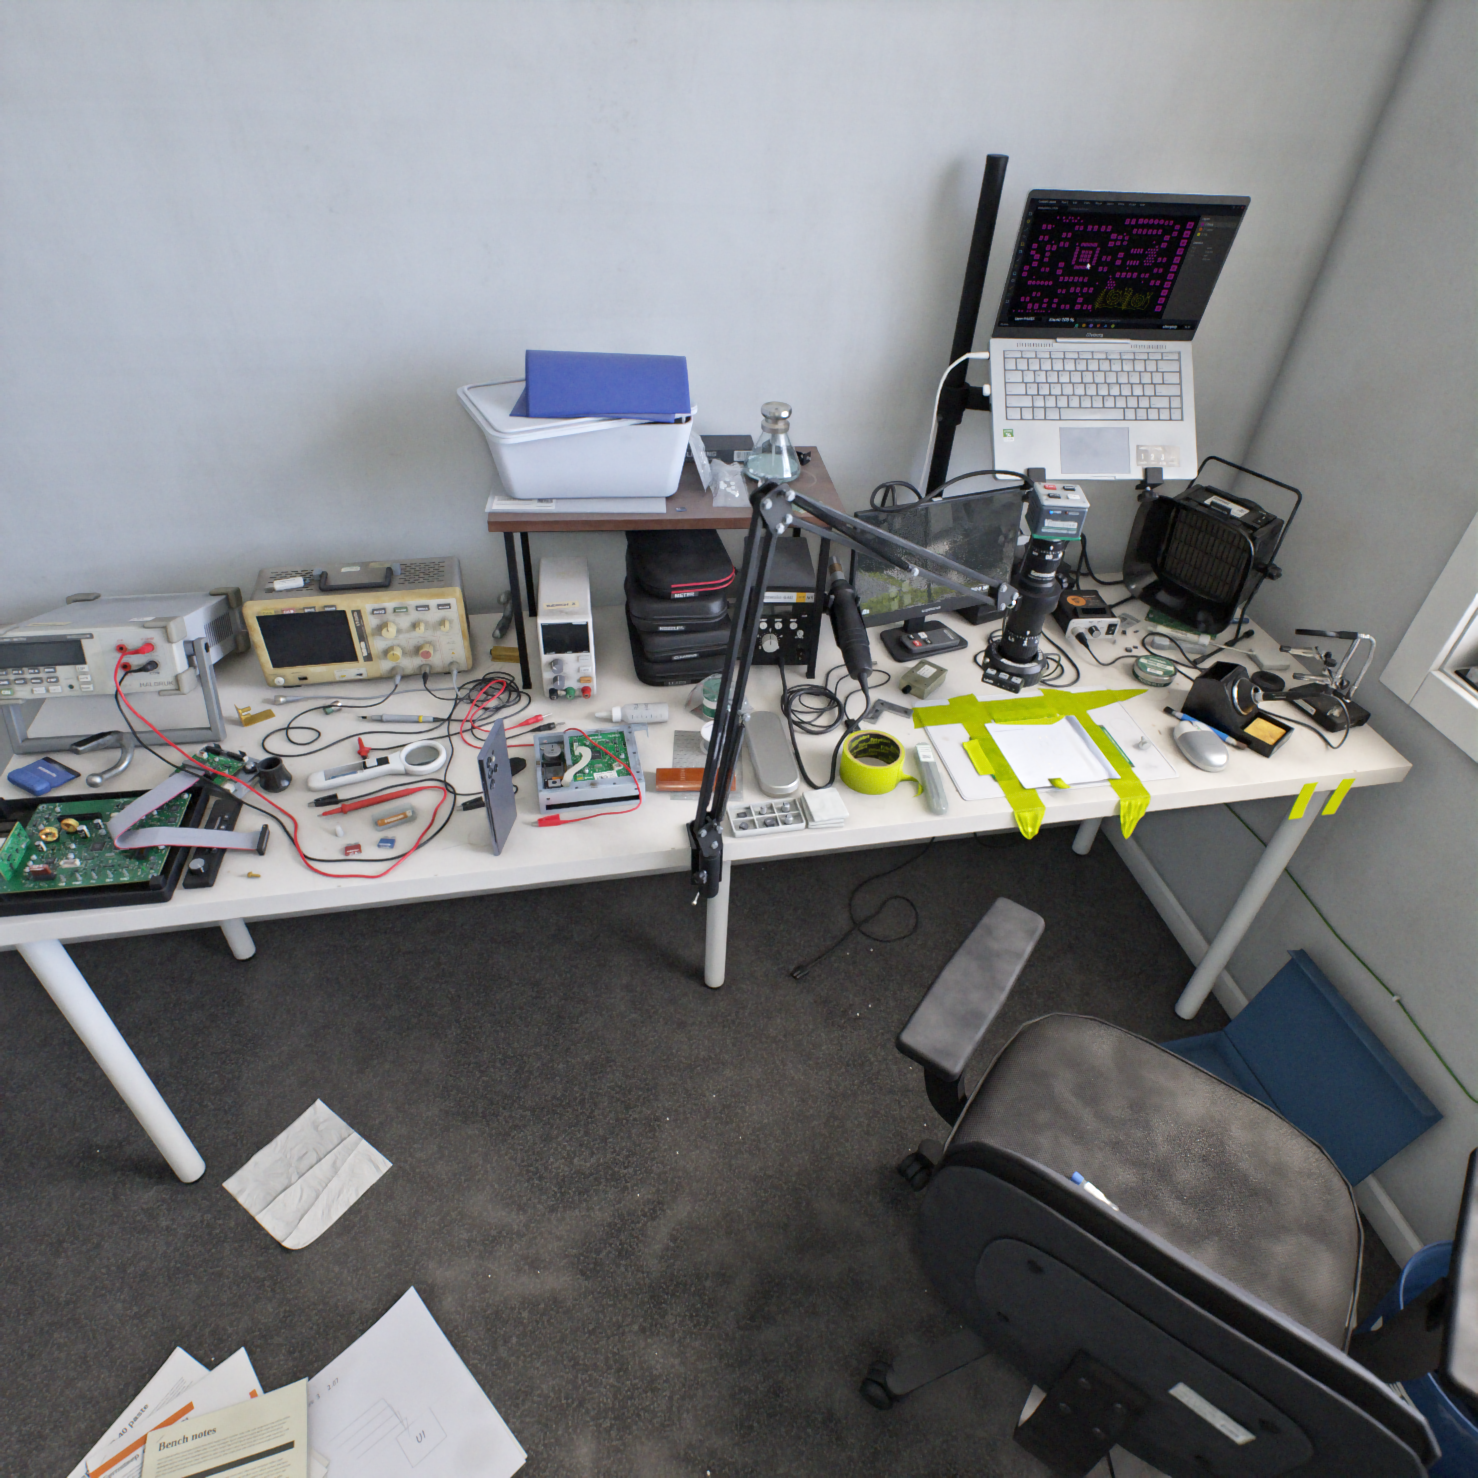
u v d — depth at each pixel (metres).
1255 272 1.552
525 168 1.259
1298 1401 0.728
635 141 1.264
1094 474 1.432
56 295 1.245
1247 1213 1.193
